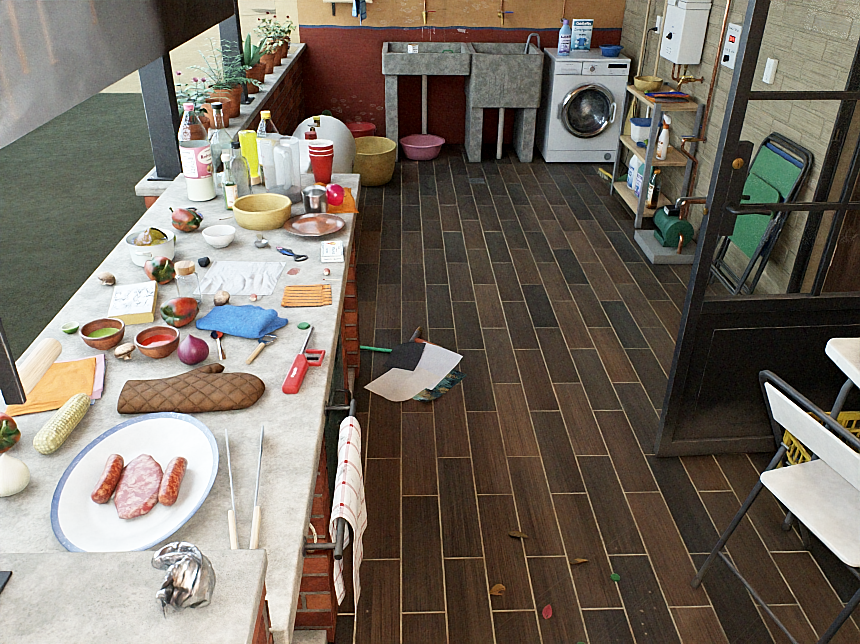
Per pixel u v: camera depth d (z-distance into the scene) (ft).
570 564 7.513
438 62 18.380
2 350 2.830
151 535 3.802
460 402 10.004
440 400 10.038
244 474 4.321
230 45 11.844
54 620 2.803
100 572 3.011
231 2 2.086
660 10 17.084
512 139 21.483
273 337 5.731
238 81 12.496
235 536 3.796
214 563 3.061
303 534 3.959
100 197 17.056
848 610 5.813
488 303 12.596
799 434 6.098
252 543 3.754
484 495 8.394
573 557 7.596
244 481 4.268
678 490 8.515
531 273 13.689
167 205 8.298
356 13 13.686
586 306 12.549
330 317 6.031
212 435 4.497
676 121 16.121
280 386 5.135
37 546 3.808
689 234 14.094
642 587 7.266
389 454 9.013
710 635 6.787
